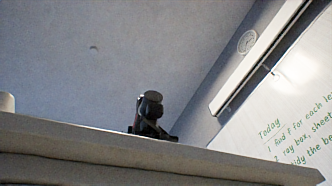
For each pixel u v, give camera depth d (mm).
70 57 2686
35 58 2625
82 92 3066
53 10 2297
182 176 295
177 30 2654
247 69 2125
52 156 235
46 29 2417
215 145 2535
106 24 2482
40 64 2687
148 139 271
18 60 2609
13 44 2473
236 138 2240
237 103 2386
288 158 1652
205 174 311
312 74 1641
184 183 287
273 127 1853
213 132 2661
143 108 643
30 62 2649
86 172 239
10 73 2707
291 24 1843
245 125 2167
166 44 2757
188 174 304
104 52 2708
